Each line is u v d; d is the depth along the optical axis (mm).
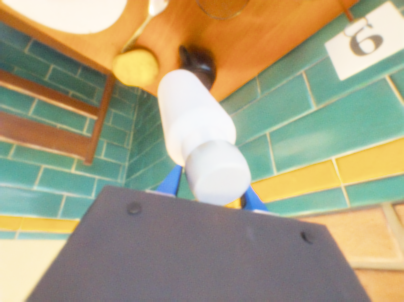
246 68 460
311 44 394
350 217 267
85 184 851
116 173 966
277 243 88
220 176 134
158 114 892
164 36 386
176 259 71
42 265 674
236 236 86
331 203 289
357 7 346
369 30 229
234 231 88
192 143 156
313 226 104
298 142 355
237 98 515
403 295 214
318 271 82
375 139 272
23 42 861
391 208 243
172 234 79
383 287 227
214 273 70
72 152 638
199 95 199
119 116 1084
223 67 455
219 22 365
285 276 76
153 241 74
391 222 240
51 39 663
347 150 294
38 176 747
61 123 863
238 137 471
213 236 83
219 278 69
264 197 373
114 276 62
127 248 70
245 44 406
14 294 608
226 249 79
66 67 962
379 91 284
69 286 57
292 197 334
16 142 552
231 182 141
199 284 66
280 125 396
